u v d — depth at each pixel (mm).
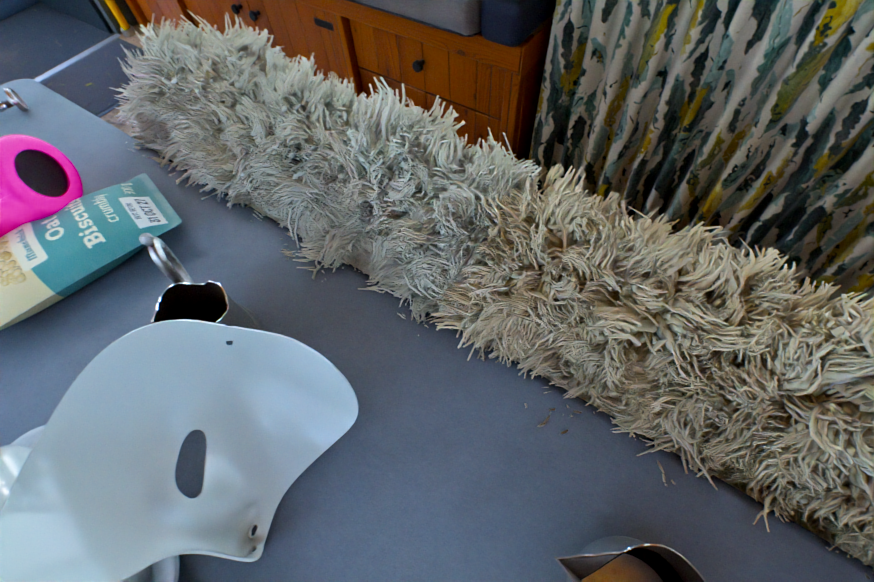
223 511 270
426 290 363
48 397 345
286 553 280
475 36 1109
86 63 2006
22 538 213
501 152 342
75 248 369
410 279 360
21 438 312
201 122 431
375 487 298
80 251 369
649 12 923
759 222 1080
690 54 905
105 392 244
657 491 287
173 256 331
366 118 384
